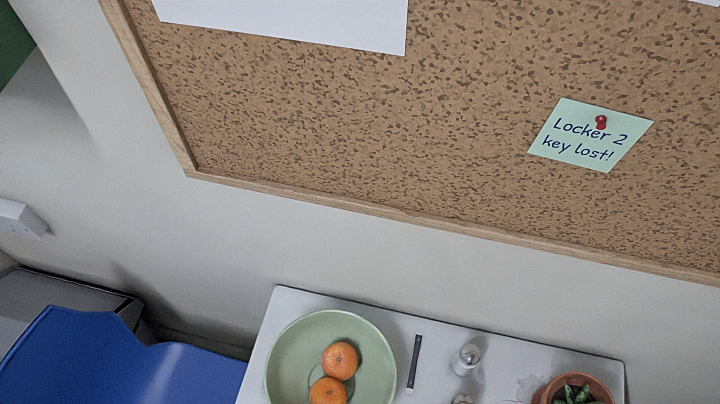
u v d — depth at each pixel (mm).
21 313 1133
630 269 588
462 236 651
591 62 368
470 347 819
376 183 574
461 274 747
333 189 607
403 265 766
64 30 488
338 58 425
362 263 795
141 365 1129
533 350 902
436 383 874
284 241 793
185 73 487
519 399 861
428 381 876
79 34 488
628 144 429
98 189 793
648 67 360
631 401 1099
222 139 570
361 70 431
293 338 859
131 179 734
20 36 493
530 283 720
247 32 422
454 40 382
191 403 1126
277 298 949
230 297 1118
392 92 445
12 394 854
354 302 947
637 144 427
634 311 720
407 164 530
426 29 379
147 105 565
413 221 611
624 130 416
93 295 1239
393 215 610
